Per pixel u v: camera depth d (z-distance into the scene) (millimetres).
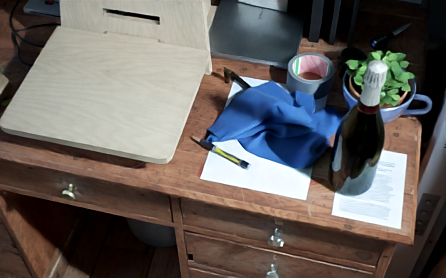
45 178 1339
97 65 1319
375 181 1202
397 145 1259
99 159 1258
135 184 1224
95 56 1336
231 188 1202
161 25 1331
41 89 1282
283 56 1410
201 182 1213
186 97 1253
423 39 1462
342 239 1211
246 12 1515
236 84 1383
